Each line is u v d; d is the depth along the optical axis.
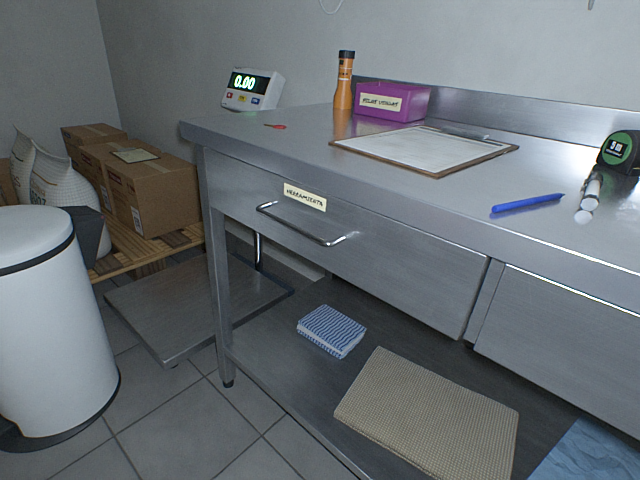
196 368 1.262
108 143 2.024
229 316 1.062
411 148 0.656
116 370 1.174
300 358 1.069
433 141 0.714
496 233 0.402
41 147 1.662
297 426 1.094
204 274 1.598
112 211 1.913
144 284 1.511
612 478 0.815
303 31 1.206
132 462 0.977
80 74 2.217
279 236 0.698
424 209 0.453
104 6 2.087
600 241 0.378
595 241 0.378
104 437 1.032
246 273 1.623
